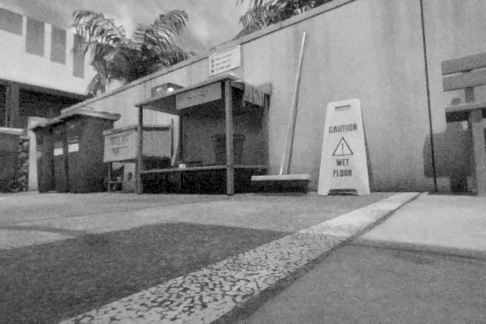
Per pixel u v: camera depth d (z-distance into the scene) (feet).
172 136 10.676
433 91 5.780
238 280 1.004
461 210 2.686
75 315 0.771
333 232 1.826
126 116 12.692
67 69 42.651
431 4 5.870
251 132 8.494
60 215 3.297
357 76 6.704
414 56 6.012
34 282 1.043
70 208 4.223
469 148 5.224
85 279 1.060
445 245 1.387
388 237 1.603
